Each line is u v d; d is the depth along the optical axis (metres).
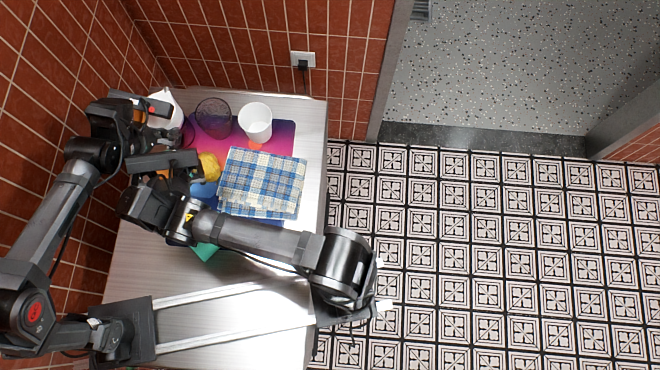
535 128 2.369
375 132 2.213
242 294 1.072
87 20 1.271
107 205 1.463
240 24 1.521
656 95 1.855
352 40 1.553
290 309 1.063
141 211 0.750
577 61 2.487
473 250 2.181
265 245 0.682
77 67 1.241
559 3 2.595
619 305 2.113
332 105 2.005
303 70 1.689
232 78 1.857
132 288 1.074
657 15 2.575
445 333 2.070
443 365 2.030
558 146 2.341
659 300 2.122
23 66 1.035
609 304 2.114
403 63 2.475
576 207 2.248
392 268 2.153
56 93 1.159
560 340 2.066
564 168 2.306
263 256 0.690
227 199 1.128
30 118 1.071
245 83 1.886
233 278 1.083
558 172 2.300
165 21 1.541
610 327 2.085
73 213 0.730
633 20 2.565
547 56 2.494
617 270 2.160
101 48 1.353
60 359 1.276
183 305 1.064
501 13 2.573
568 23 2.557
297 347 1.039
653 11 2.583
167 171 0.860
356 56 1.640
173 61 1.773
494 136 2.354
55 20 1.134
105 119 0.821
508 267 2.159
